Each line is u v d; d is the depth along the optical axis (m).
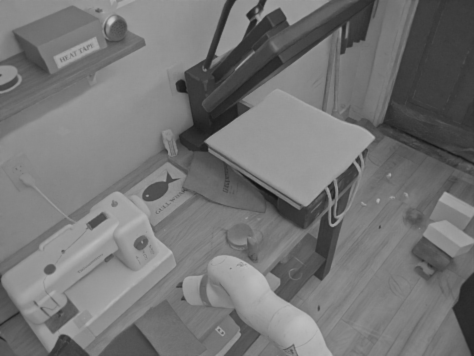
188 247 1.217
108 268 1.087
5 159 1.069
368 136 1.256
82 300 1.028
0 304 1.125
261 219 1.273
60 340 0.859
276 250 1.193
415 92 2.435
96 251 0.929
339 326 1.825
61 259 0.892
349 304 1.892
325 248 1.766
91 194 1.366
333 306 1.890
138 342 1.030
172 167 1.445
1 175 1.084
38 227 1.267
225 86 1.007
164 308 1.069
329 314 1.865
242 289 0.761
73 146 1.212
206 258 1.188
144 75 1.279
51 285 0.874
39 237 1.275
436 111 2.418
